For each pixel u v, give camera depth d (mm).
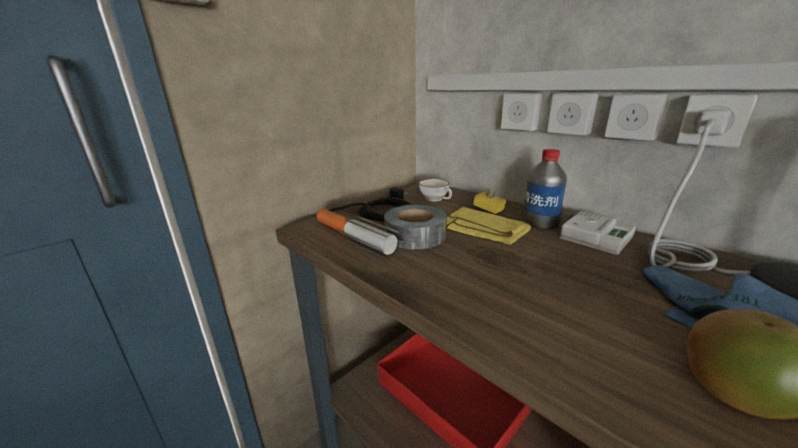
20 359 616
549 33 745
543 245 680
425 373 1102
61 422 685
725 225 628
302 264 813
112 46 628
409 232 664
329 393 1005
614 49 670
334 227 740
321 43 803
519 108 806
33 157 564
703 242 658
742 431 318
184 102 642
